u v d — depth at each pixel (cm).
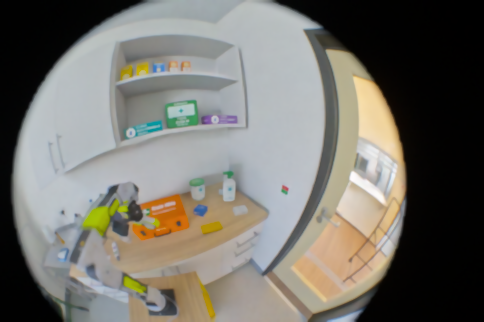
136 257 49.3
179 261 52.7
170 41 26.6
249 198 99.2
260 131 66.2
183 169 96.8
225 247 68.0
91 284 29.6
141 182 84.7
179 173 96.8
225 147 105.0
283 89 37.7
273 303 66.8
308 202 47.0
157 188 93.4
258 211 77.0
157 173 88.1
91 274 10.1
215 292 92.1
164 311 27.4
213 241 59.9
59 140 19.3
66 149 24.6
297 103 35.5
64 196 47.5
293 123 43.2
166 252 54.1
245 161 90.5
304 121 37.0
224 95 72.0
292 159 51.9
